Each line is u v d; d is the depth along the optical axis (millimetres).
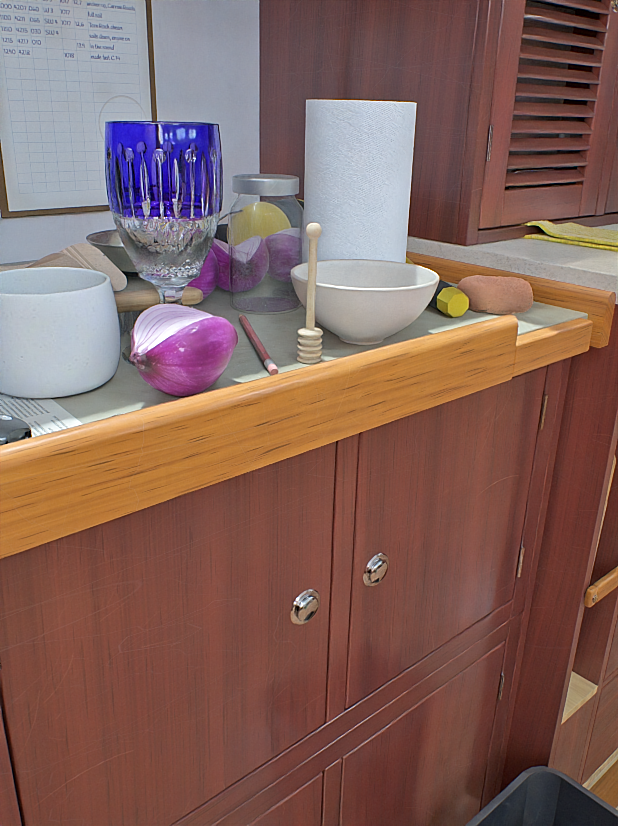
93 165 989
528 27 888
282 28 1061
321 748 730
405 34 907
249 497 561
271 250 848
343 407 544
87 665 506
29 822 512
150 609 529
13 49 883
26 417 485
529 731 1020
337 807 785
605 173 1082
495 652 930
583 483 867
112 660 519
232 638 596
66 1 907
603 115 1033
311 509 613
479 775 1014
